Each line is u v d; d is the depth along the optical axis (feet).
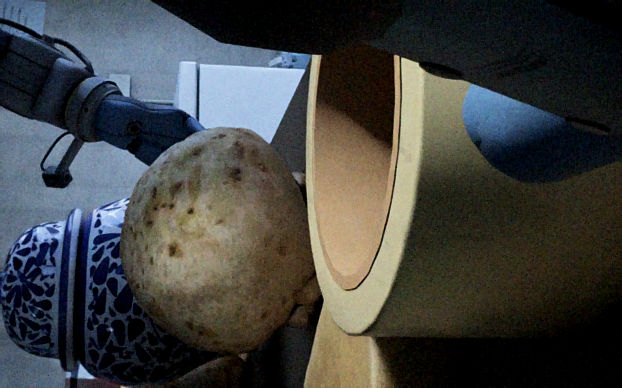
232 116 8.308
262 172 1.249
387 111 0.730
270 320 1.239
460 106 0.457
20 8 10.787
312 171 0.723
